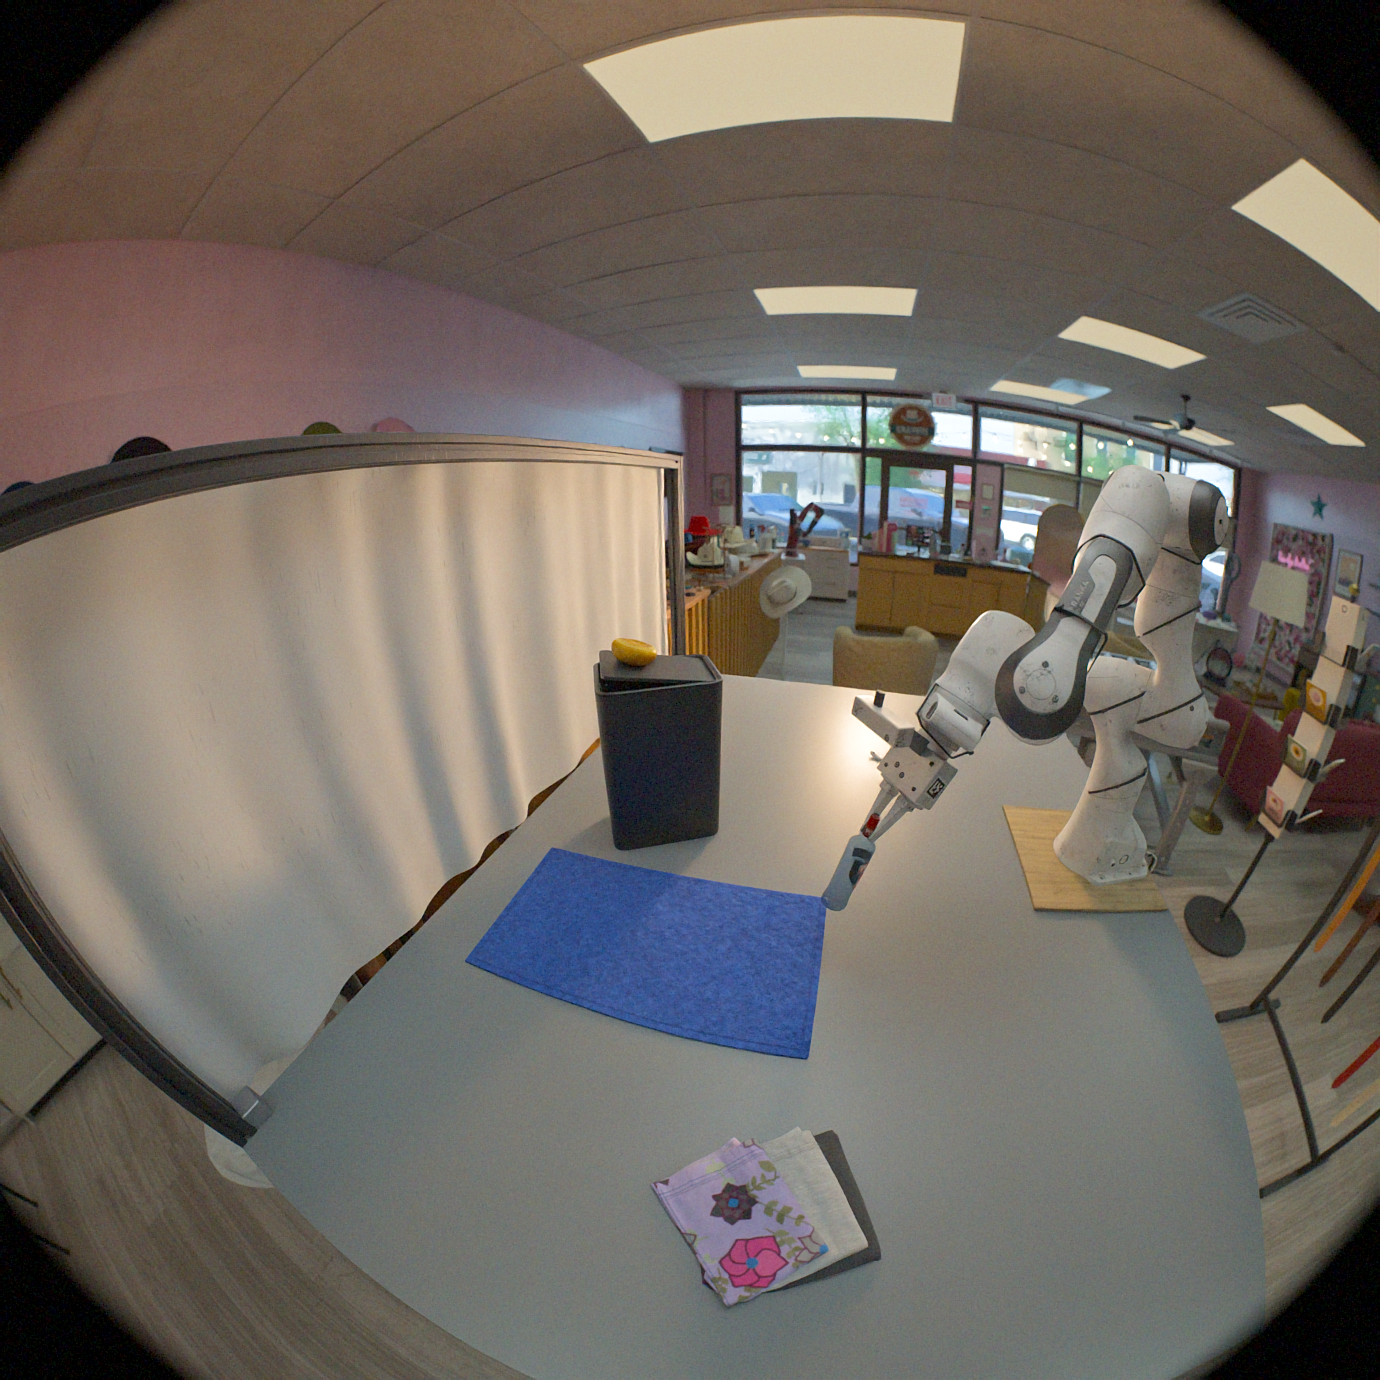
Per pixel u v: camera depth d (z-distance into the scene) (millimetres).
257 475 330
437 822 731
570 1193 313
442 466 643
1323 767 734
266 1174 214
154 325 759
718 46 591
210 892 330
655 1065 476
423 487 607
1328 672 690
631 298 2906
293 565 437
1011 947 582
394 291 1903
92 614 206
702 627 2519
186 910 296
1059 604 415
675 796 834
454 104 701
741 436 6563
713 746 810
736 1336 161
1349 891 780
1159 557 499
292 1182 223
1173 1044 326
